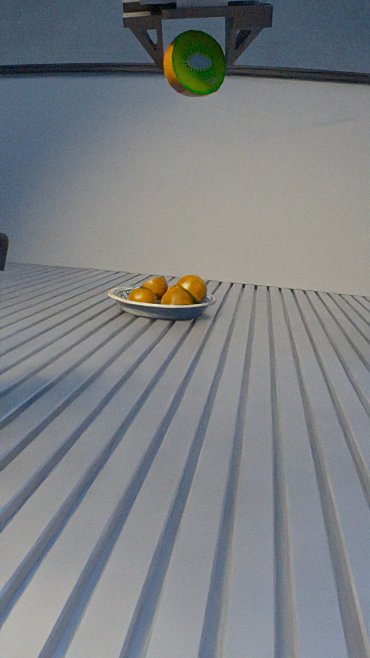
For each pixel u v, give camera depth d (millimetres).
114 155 1241
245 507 288
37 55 1392
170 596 211
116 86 1197
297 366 622
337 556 262
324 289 1231
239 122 1169
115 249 1302
